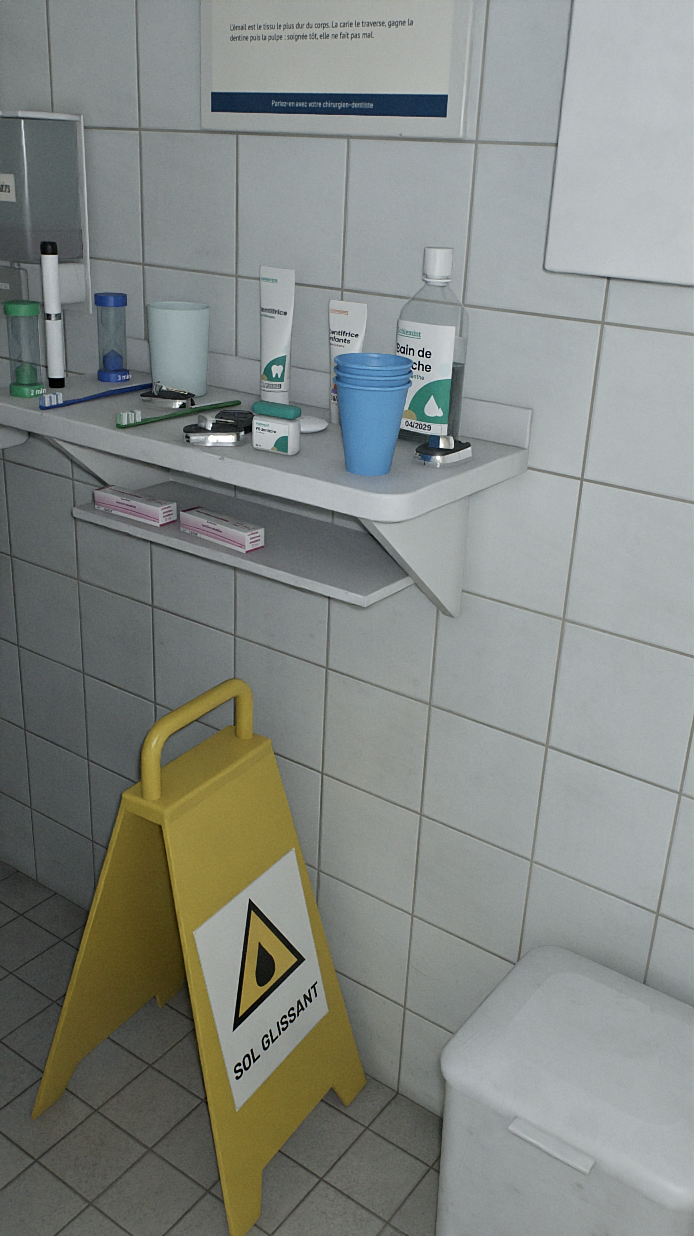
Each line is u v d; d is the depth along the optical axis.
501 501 1.139
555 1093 1.010
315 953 1.418
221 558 1.172
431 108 1.048
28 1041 1.565
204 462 1.035
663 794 1.128
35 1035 1.576
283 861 1.362
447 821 1.310
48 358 1.257
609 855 1.189
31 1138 1.413
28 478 1.588
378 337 1.168
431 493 0.964
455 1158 1.088
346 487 0.946
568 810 1.203
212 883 1.251
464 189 1.061
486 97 1.022
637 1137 0.968
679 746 1.101
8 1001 1.636
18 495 1.613
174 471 1.408
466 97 1.028
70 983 1.336
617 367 1.024
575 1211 1.011
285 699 1.411
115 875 1.281
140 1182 1.360
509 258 1.055
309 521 1.283
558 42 0.969
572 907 1.239
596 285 1.013
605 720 1.142
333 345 1.144
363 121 1.095
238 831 1.290
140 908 1.390
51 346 1.249
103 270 1.377
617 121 0.841
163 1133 1.429
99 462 1.311
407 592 1.245
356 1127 1.452
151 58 1.236
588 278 1.015
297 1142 1.425
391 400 0.948
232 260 1.253
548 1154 1.009
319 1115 1.467
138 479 1.372
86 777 1.723
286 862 1.367
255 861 1.317
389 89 1.067
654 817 1.142
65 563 1.595
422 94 1.049
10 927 1.790
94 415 1.152
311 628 1.348
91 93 1.303
